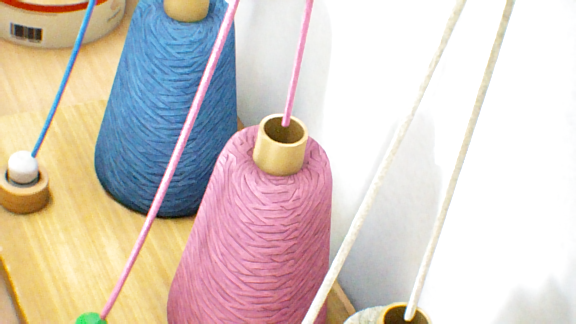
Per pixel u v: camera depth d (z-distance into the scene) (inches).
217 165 26.56
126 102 30.42
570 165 22.92
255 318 27.31
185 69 29.39
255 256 26.41
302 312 27.73
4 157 32.52
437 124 26.92
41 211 31.33
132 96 30.20
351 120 30.48
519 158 24.37
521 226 24.70
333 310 30.51
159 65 29.40
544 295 24.36
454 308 27.58
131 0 39.61
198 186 31.45
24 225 30.89
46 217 31.21
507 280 25.48
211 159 31.23
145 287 30.07
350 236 20.02
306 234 26.40
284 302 27.23
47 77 36.23
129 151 30.92
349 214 31.44
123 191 31.56
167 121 30.15
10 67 36.30
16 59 36.61
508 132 24.56
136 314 29.42
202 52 29.27
